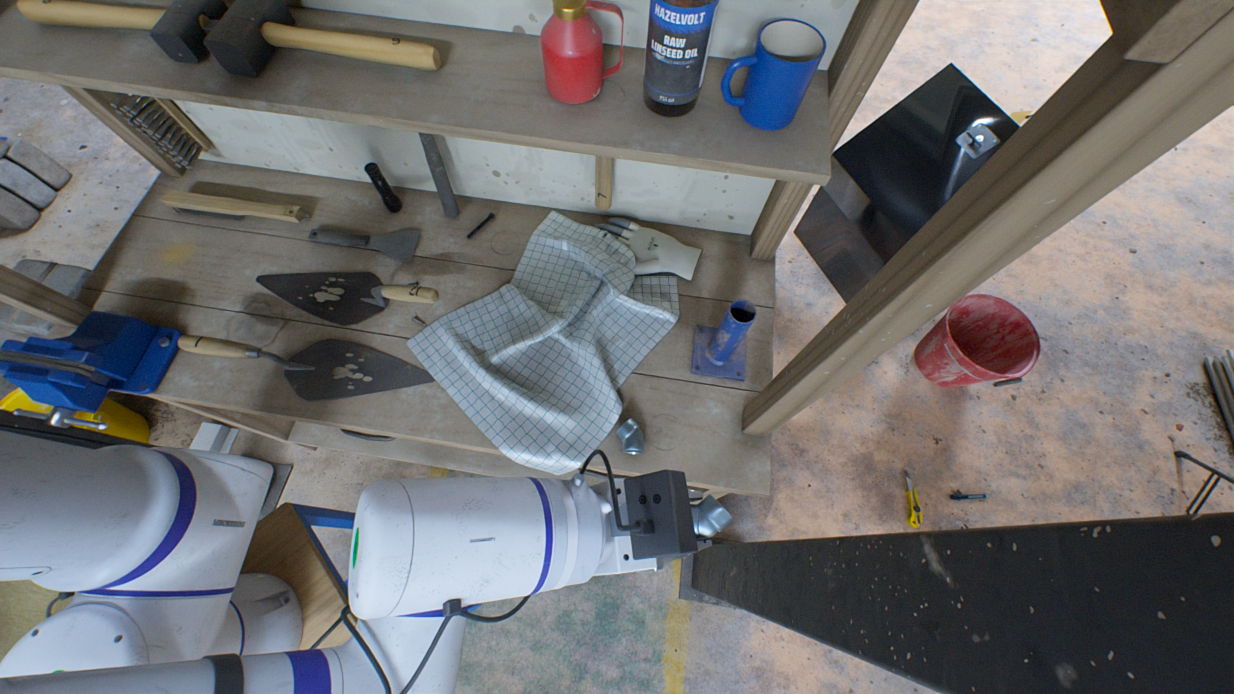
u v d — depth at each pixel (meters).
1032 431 1.739
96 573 0.505
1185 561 0.239
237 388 0.865
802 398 0.641
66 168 2.154
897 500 1.635
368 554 0.323
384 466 1.653
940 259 0.346
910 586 0.446
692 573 1.513
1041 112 0.272
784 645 1.459
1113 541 0.274
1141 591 0.256
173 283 0.949
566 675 1.420
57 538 0.443
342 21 0.693
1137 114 0.227
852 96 0.638
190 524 0.571
